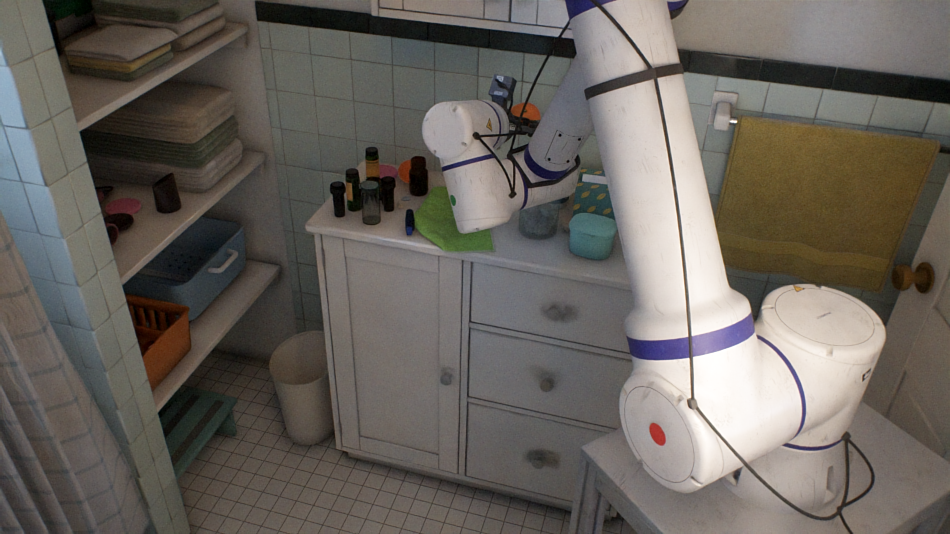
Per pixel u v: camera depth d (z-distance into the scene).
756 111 1.758
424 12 1.680
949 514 1.433
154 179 2.008
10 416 1.344
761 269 1.866
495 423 2.012
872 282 1.810
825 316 1.050
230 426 2.364
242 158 2.163
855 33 1.620
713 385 0.933
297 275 2.415
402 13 1.690
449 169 1.395
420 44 1.893
